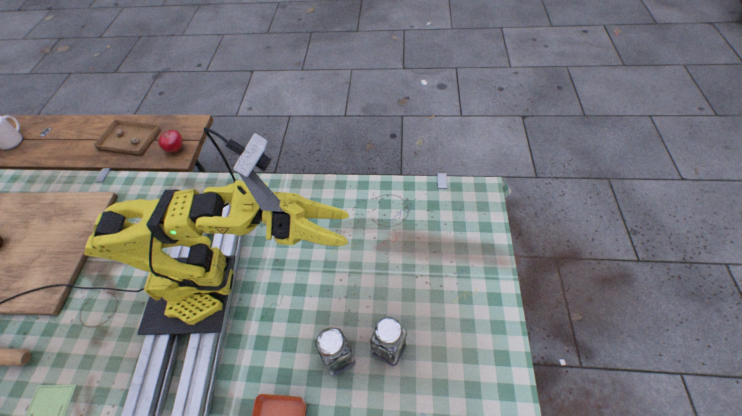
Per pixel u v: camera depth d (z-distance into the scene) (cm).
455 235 71.3
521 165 171.3
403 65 219.2
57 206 80.2
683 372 119.8
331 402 56.7
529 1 247.7
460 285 65.7
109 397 59.4
